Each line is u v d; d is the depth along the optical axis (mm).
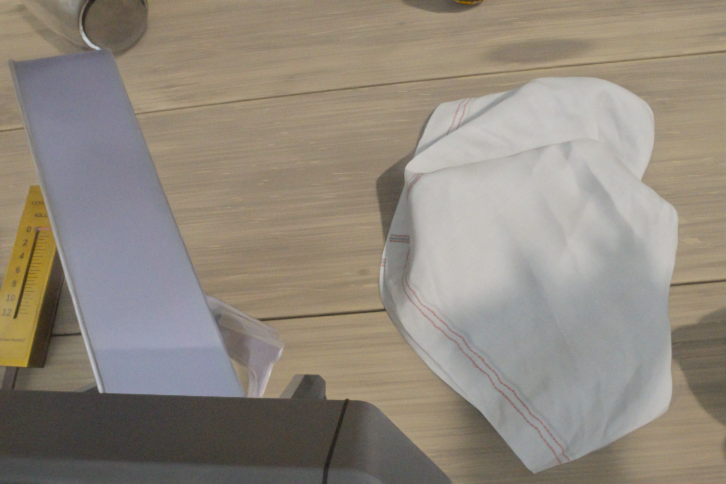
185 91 385
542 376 272
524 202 299
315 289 324
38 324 317
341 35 389
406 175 304
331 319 317
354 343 310
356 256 329
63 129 148
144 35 408
